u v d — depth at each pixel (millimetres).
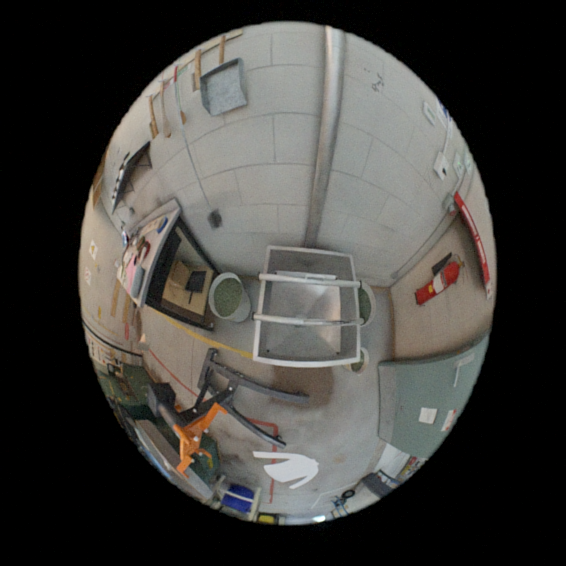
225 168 413
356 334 478
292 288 889
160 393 160
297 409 786
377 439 398
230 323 1116
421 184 244
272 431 665
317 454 488
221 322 1114
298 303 952
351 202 518
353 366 810
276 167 431
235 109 198
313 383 897
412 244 596
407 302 876
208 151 321
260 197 563
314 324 480
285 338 799
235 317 928
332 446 524
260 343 504
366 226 617
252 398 823
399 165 258
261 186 511
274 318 488
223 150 338
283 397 738
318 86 128
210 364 807
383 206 471
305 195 538
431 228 392
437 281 396
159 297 453
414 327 695
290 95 173
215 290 949
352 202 517
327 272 792
